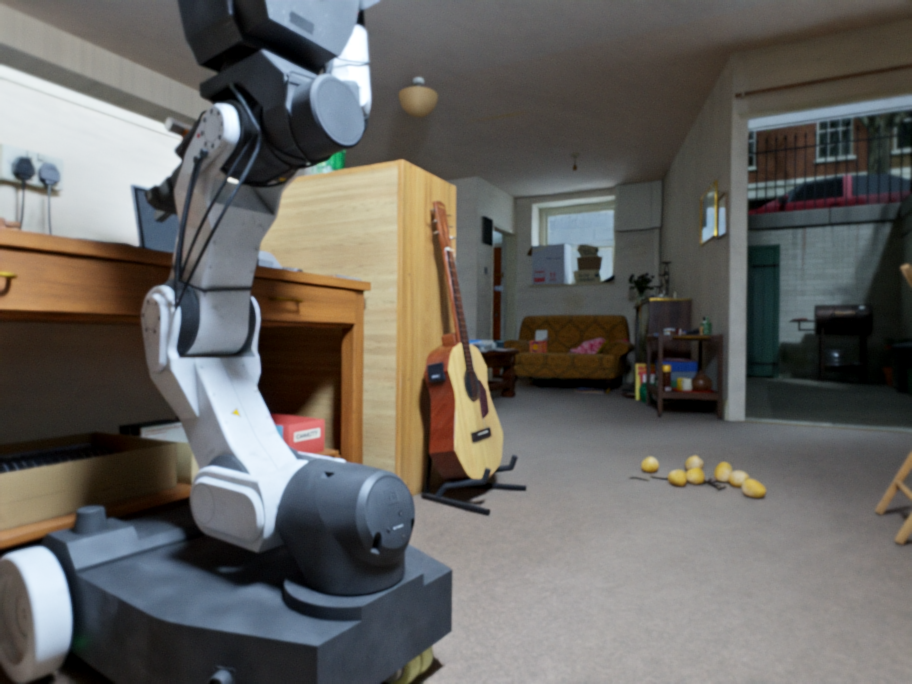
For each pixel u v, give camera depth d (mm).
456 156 6262
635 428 3575
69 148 1647
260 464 980
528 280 8081
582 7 3421
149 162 1863
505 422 3778
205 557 1001
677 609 1185
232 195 901
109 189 1749
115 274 1176
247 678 745
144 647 804
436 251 2135
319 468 891
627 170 6725
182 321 1024
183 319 1024
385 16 3536
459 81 4425
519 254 8144
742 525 1726
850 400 5379
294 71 880
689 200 5420
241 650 747
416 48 3925
